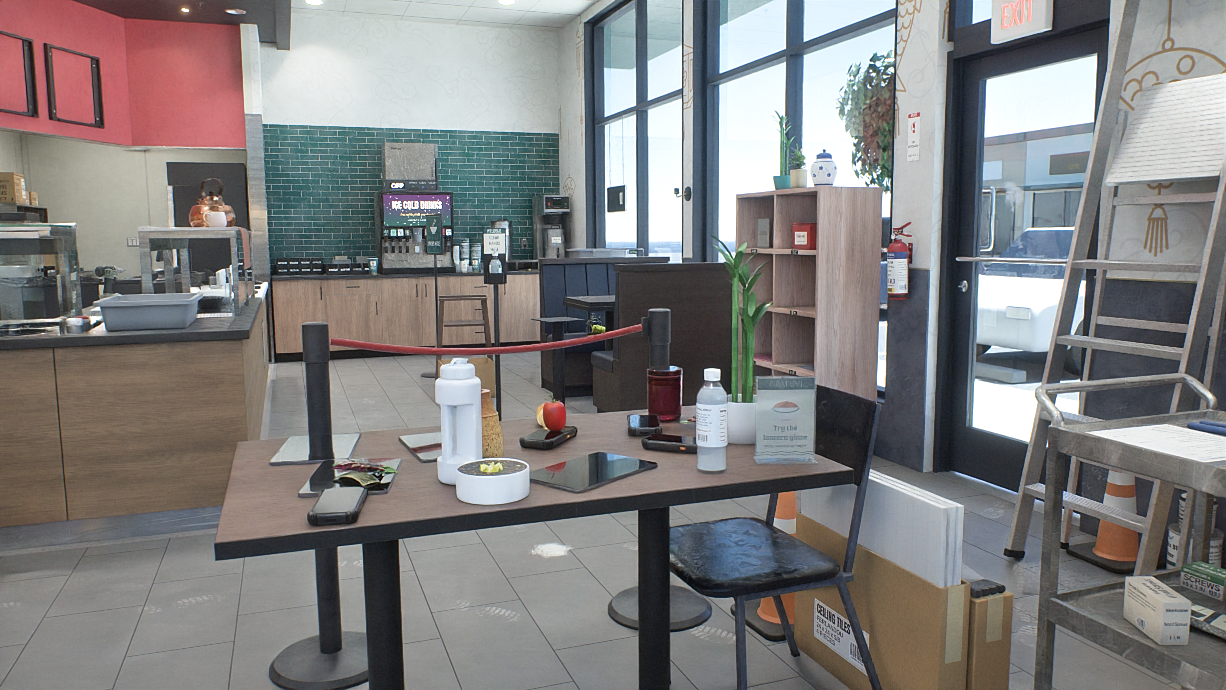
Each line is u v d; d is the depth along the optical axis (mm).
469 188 10134
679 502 1706
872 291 4863
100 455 3607
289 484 1754
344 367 8581
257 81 8518
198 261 8541
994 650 2129
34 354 3485
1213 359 2921
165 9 7857
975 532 3705
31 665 2592
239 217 8625
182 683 2487
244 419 3785
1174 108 3138
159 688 2459
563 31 10074
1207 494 1885
